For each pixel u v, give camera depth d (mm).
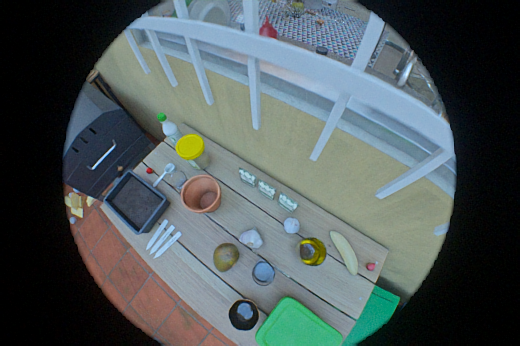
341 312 446
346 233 544
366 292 464
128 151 840
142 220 544
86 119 619
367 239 533
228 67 368
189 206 509
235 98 402
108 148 739
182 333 1010
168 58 427
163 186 631
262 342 347
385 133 268
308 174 475
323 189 490
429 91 1080
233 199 604
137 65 579
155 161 679
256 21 169
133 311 1054
